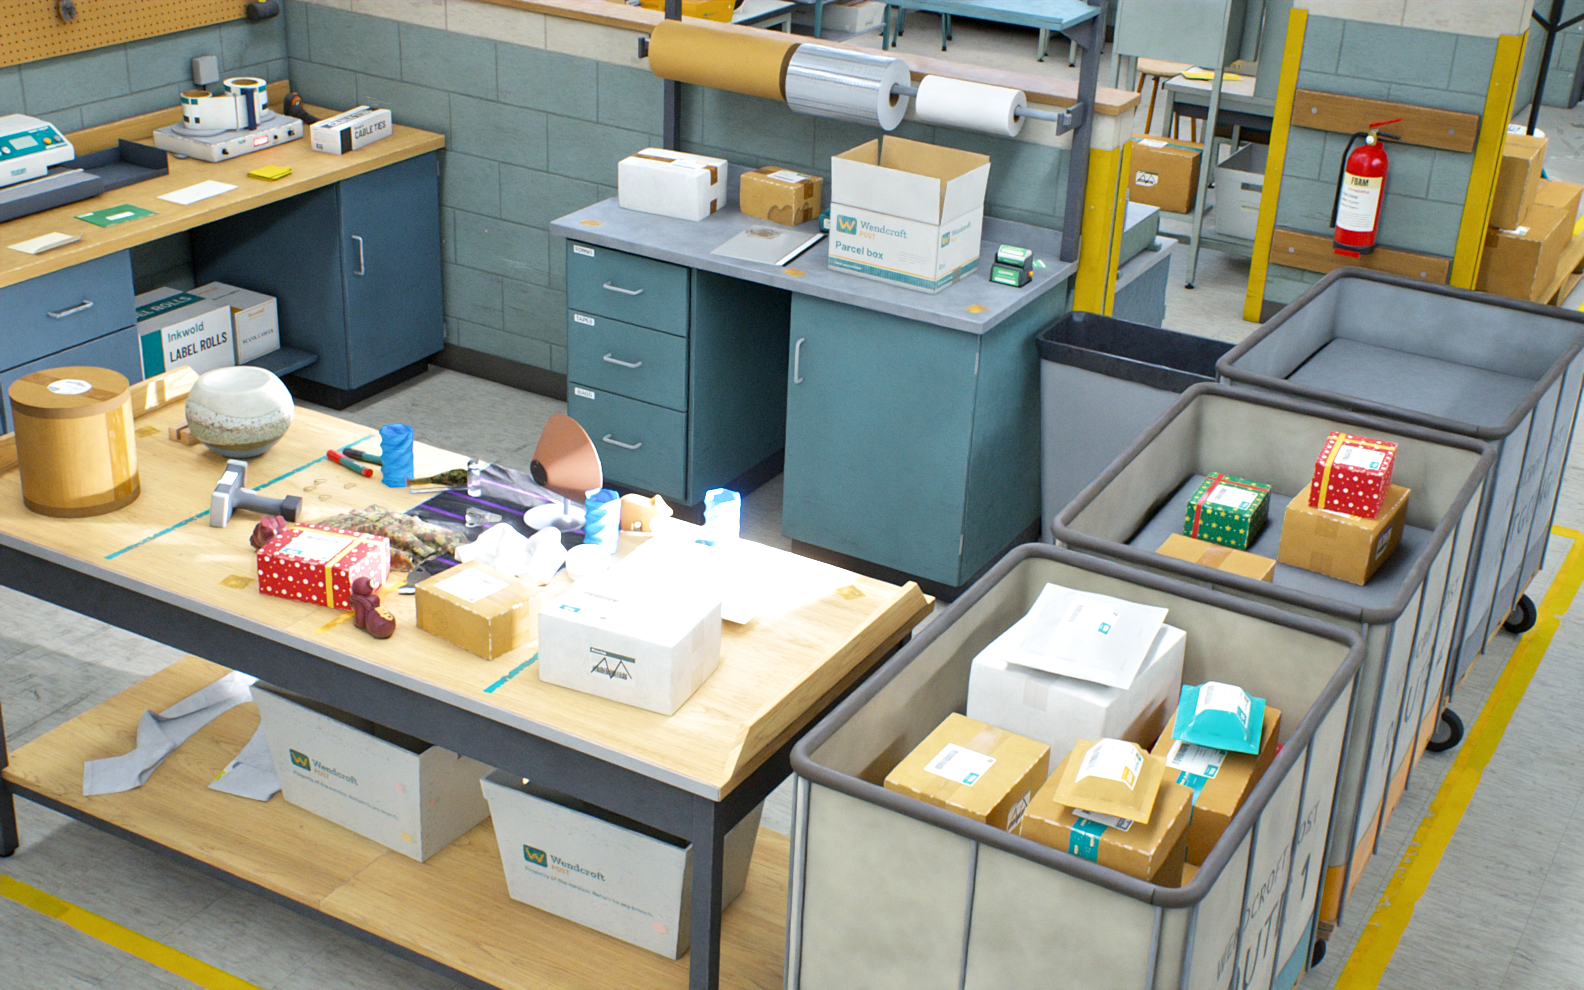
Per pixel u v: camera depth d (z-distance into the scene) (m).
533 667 3.648
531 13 6.485
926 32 12.576
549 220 6.743
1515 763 5.139
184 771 4.442
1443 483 4.722
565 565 4.012
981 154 5.858
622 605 3.581
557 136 6.604
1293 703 3.908
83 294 5.656
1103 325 5.777
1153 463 4.709
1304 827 3.665
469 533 4.122
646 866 3.827
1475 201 7.445
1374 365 5.633
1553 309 5.505
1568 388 5.336
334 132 6.505
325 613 3.797
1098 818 3.217
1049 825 3.207
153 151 6.237
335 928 4.048
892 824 3.246
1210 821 3.479
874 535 5.730
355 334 6.686
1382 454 4.515
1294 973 3.954
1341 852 4.111
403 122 6.911
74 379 4.141
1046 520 5.830
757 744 3.409
